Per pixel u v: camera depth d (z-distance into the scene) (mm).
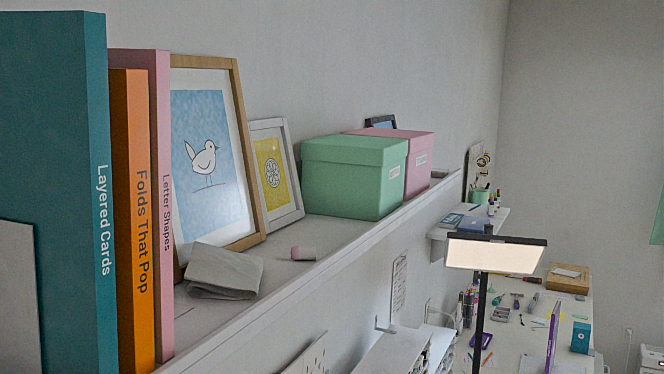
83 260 399
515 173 3546
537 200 3521
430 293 2251
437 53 1935
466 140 2602
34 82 390
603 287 3453
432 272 2242
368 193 973
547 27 3345
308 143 995
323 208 1008
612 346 3486
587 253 3457
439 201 2218
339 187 991
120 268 435
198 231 716
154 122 447
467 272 3047
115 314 419
